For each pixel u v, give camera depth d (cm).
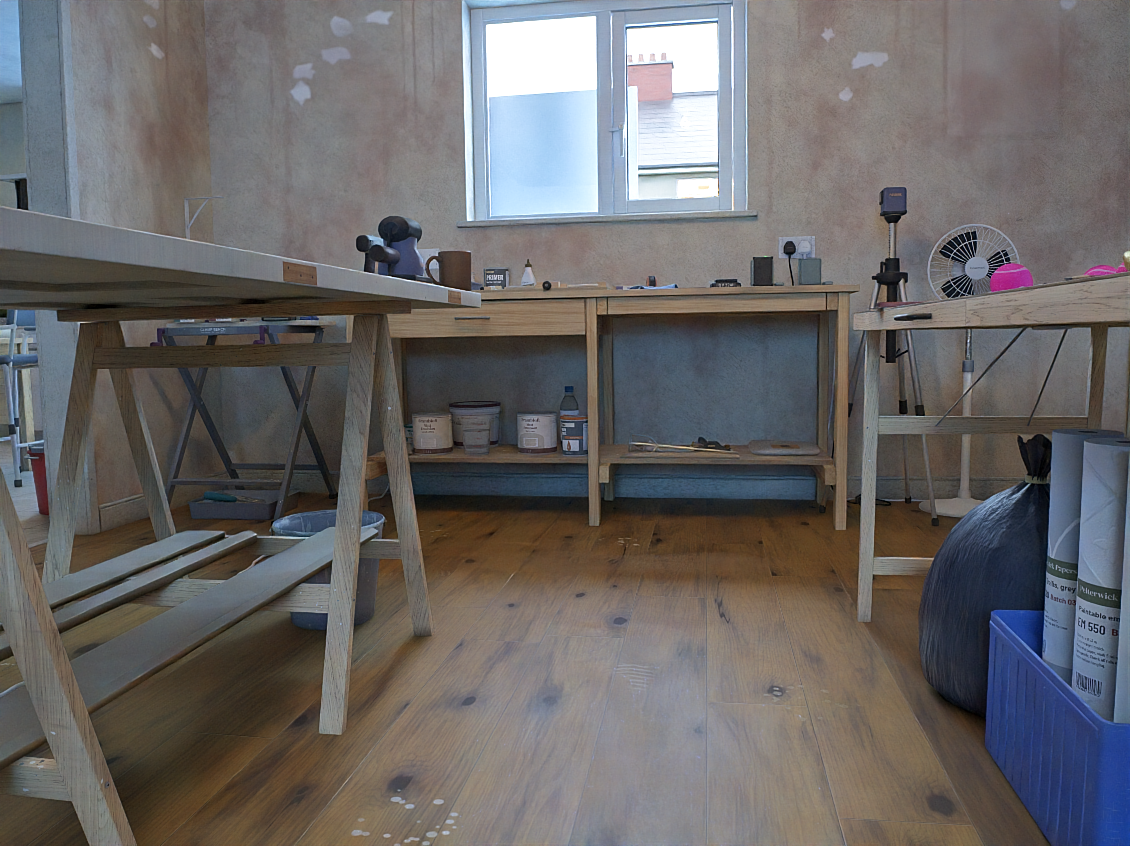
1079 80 331.1
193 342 380.9
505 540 297.7
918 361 351.3
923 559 202.0
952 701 157.1
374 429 392.4
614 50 374.1
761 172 354.2
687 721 154.9
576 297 310.3
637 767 138.5
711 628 204.4
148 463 195.2
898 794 128.3
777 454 321.2
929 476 308.2
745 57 362.8
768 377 361.7
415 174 378.0
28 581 80.7
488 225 371.7
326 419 395.8
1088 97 331.2
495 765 140.0
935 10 337.3
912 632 198.5
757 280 337.2
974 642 148.7
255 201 391.4
